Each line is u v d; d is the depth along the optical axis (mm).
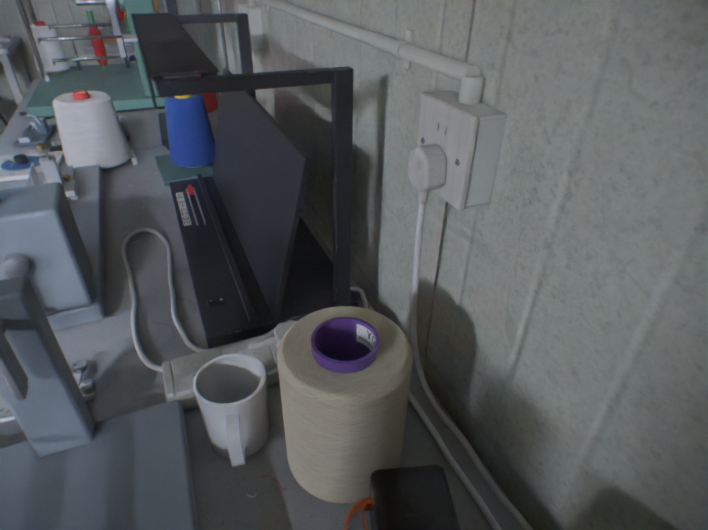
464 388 548
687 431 297
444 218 513
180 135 1050
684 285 279
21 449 466
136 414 503
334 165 565
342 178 574
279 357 405
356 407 370
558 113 338
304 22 791
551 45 332
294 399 389
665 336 297
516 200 399
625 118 291
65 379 426
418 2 471
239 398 536
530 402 439
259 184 714
